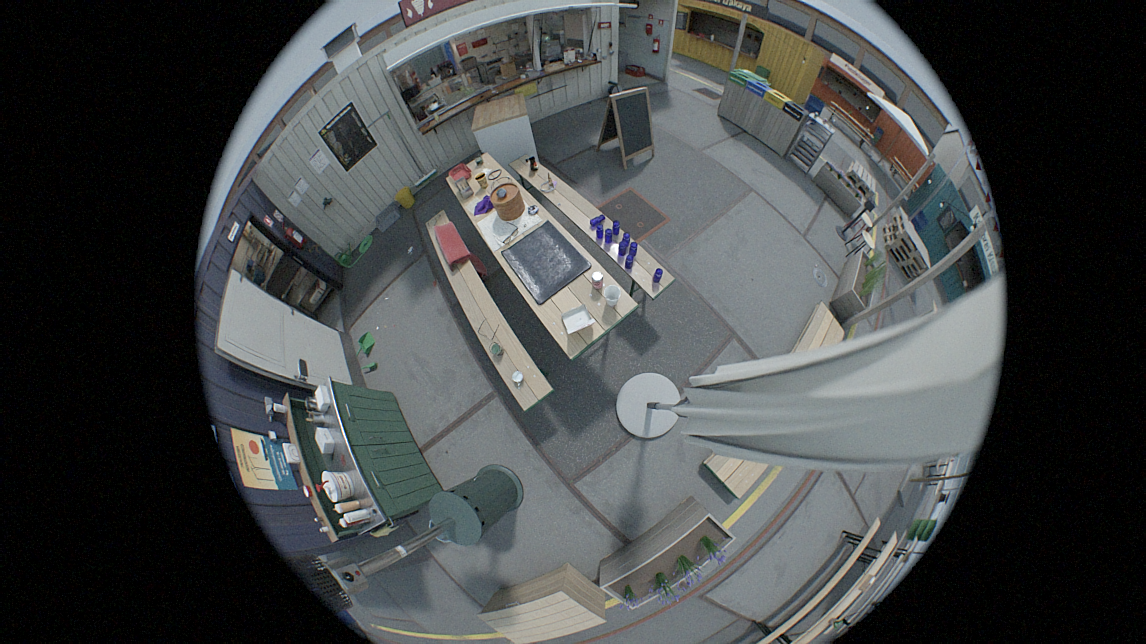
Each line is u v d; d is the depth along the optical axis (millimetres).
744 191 2870
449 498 1009
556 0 1698
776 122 2876
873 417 126
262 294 734
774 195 2877
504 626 696
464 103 2454
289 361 922
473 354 2131
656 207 2716
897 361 123
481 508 1077
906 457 72
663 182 2884
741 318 2215
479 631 786
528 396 1557
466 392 1999
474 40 2778
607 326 1416
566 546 1479
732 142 3352
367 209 2537
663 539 1263
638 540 1435
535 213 1735
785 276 2383
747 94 2901
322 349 1494
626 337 2176
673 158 3087
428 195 2988
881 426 120
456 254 1894
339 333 1945
